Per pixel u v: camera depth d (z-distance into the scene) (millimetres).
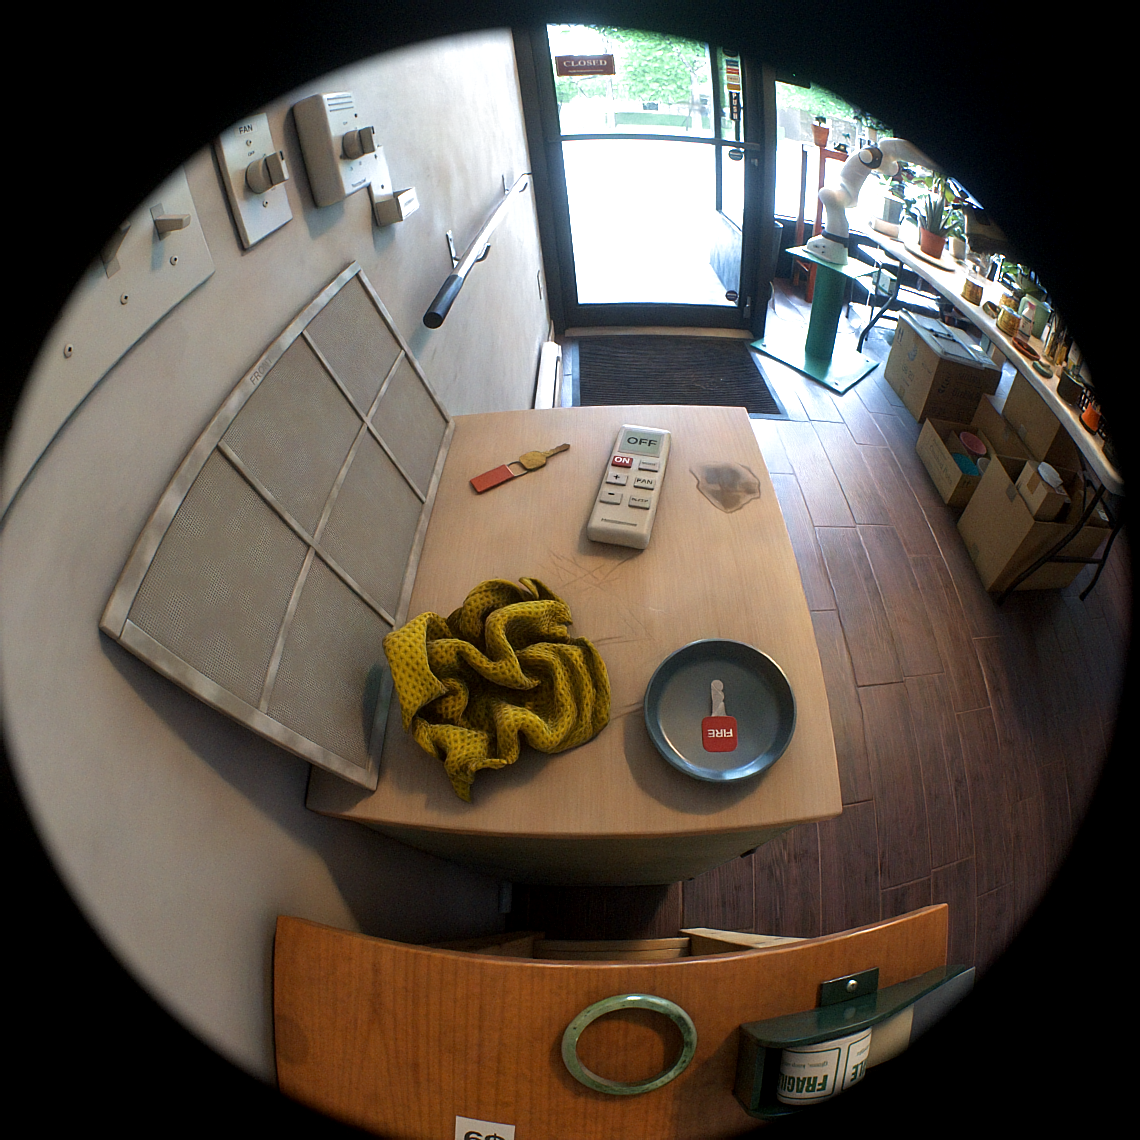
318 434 343
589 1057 198
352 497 378
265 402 289
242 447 269
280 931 246
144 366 180
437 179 585
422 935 530
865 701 1195
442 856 577
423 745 328
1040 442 1220
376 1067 191
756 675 360
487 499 494
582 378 2068
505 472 507
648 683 354
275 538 294
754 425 1834
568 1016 216
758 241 1826
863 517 1542
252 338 274
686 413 546
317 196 295
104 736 162
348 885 384
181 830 204
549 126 1442
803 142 1757
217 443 245
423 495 484
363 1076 186
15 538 111
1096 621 1164
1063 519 1169
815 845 1010
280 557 297
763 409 1881
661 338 2242
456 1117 170
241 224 219
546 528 466
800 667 368
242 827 262
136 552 188
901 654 1253
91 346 133
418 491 472
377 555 401
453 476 518
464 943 514
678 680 366
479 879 821
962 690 1157
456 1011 220
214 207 190
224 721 263
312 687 307
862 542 1488
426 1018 216
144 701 195
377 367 426
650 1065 191
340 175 285
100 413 156
